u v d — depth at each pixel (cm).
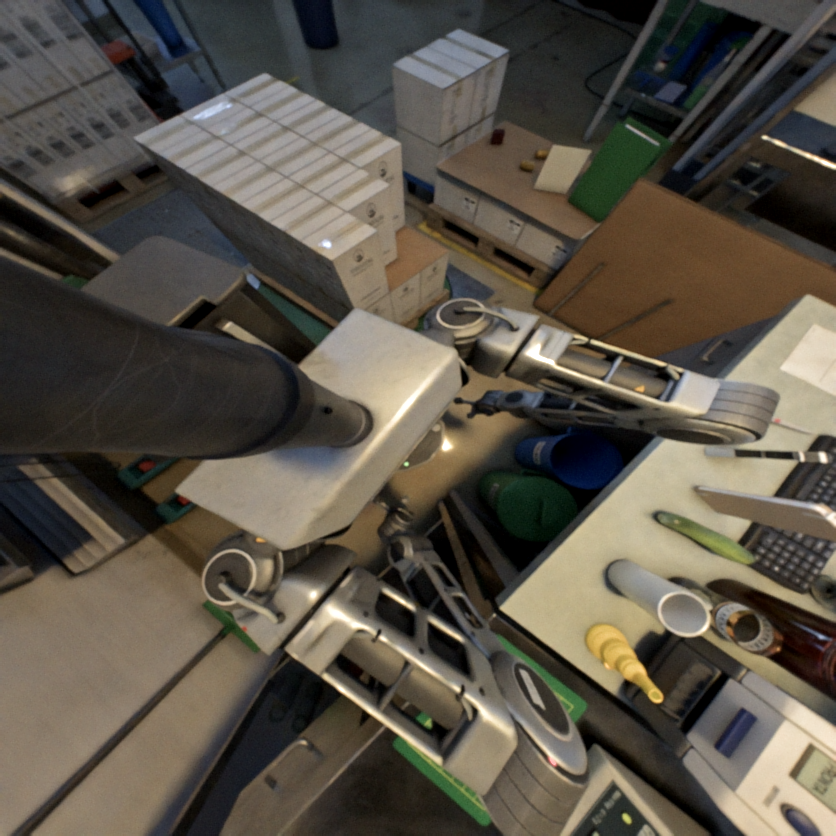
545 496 89.2
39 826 49.5
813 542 40.4
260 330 18.7
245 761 72.8
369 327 23.1
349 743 38.2
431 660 20.0
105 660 73.6
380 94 195.2
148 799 58.8
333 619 20.2
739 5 116.7
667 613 34.9
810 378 48.8
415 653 19.9
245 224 87.1
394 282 104.4
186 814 55.2
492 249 151.8
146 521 119.0
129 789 58.5
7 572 61.8
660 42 188.3
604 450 100.8
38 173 142.3
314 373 22.0
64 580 83.5
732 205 172.3
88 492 95.7
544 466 100.2
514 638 39.0
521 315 26.4
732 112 87.7
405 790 34.9
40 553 85.8
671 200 78.7
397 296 110.0
